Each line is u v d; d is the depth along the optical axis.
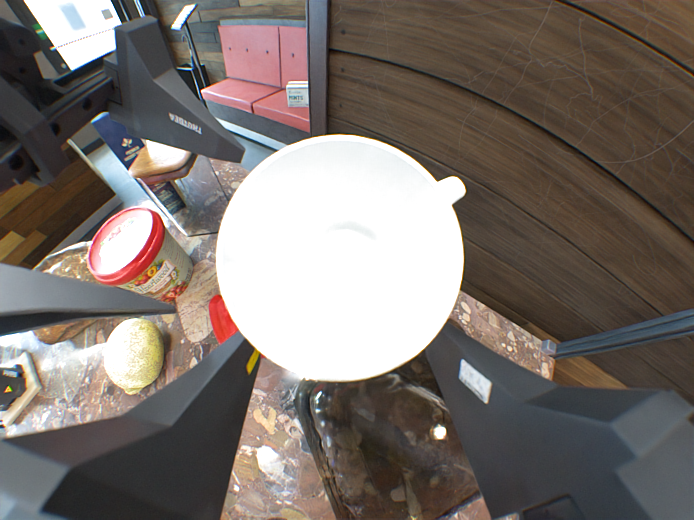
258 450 0.200
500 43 0.134
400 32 0.170
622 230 0.170
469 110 0.200
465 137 0.226
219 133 0.089
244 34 1.235
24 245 0.795
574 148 0.162
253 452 0.198
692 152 0.088
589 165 0.158
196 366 0.056
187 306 0.277
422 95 0.216
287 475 0.189
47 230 0.902
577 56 0.106
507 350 0.285
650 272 0.168
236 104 1.430
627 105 0.104
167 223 0.346
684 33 0.056
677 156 0.097
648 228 0.147
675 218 0.121
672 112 0.085
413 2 0.142
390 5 0.153
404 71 0.205
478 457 0.052
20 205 0.714
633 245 0.169
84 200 1.067
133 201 1.373
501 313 0.410
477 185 0.261
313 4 0.176
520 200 0.237
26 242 0.802
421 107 0.228
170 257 0.243
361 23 0.179
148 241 0.201
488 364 0.055
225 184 0.404
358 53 0.209
